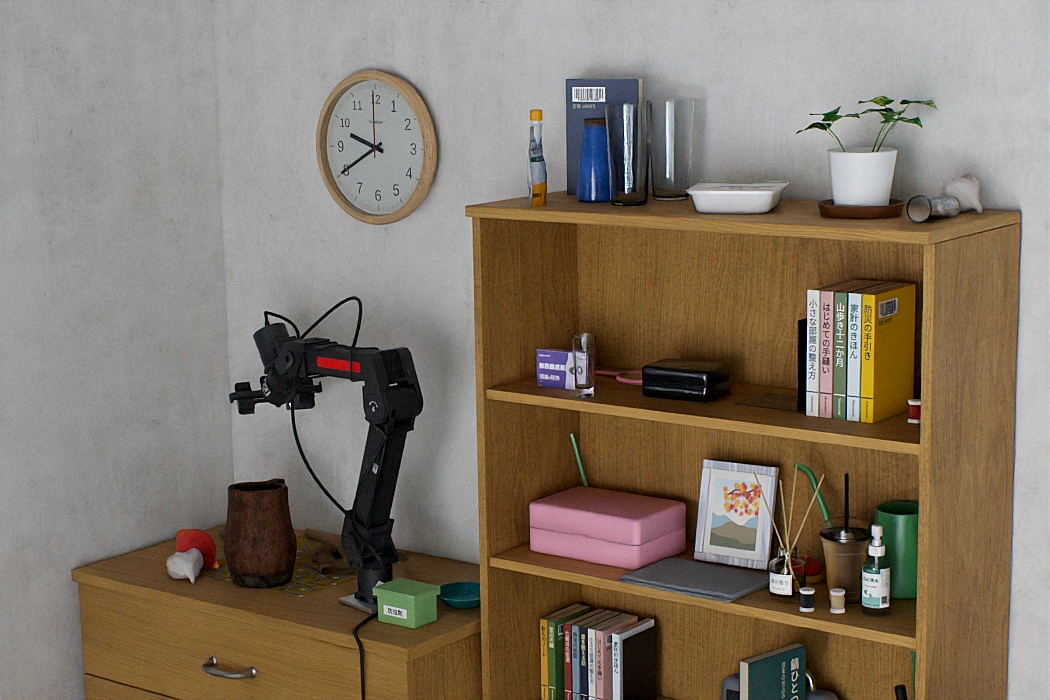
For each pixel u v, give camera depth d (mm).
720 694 3482
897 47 3107
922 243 2798
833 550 3085
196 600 3618
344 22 3795
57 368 3791
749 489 3305
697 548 3350
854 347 3019
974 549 3011
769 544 3281
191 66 3974
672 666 3536
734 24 3278
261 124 3971
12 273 3687
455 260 3720
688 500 3458
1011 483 3090
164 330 3990
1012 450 3080
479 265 3316
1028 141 3001
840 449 3258
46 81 3702
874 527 3021
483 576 3419
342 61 3814
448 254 3728
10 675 3778
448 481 3818
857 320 3008
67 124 3750
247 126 3996
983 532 3030
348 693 3427
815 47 3194
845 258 3197
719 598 3130
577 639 3479
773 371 3313
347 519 3542
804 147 3235
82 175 3790
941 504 2909
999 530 3074
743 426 3056
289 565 3685
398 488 3900
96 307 3849
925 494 2878
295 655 3492
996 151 3035
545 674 3536
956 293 2876
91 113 3791
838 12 3159
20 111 3663
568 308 3515
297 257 3968
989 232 2939
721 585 3179
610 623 3488
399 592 3420
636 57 3405
